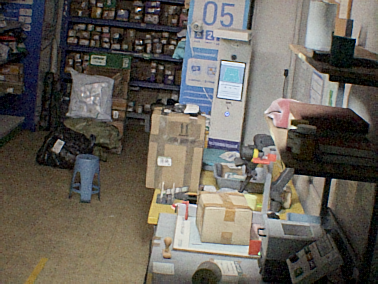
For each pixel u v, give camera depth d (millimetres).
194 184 4237
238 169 4528
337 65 2393
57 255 5097
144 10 9426
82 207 6229
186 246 2969
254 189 4368
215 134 5181
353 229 2946
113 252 5291
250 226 3036
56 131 7425
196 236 3102
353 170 2364
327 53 2515
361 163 2425
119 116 8311
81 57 9664
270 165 3311
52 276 4726
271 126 2959
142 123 9971
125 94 8484
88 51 9409
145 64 9892
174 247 2942
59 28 9517
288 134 2501
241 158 3976
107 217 6050
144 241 5595
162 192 4008
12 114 8829
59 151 7317
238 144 5162
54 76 8960
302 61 5020
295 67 5373
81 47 9403
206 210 3006
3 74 8342
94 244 5403
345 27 3207
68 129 7536
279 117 2987
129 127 9771
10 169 7112
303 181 4412
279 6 5469
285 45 5522
